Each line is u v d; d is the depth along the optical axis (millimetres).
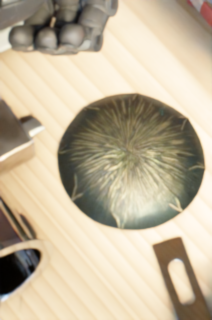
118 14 598
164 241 501
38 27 398
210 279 496
